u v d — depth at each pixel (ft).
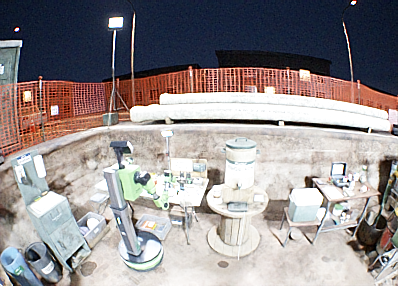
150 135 10.025
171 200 6.077
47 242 3.854
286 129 8.372
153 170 10.151
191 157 9.733
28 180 3.987
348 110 8.993
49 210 3.895
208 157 9.615
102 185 6.984
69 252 4.333
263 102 10.551
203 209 9.070
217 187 6.112
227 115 9.781
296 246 5.788
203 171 7.358
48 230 3.660
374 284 2.011
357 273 3.069
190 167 7.655
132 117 10.994
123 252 5.116
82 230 6.002
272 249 5.953
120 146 4.602
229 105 9.716
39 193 4.463
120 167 4.747
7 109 5.131
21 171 3.555
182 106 10.315
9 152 5.553
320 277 3.824
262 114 9.275
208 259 5.865
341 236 5.401
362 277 2.735
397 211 2.837
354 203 6.945
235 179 5.604
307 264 4.663
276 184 8.652
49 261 3.446
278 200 8.143
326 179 6.404
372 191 4.496
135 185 4.799
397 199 5.105
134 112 10.826
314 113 8.489
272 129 8.519
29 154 4.099
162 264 5.589
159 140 9.937
